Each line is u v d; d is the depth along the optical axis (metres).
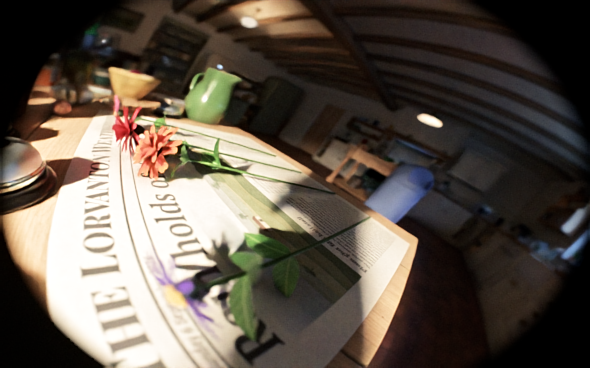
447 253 2.545
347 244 0.210
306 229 0.204
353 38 1.862
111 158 0.154
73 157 0.122
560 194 1.801
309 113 5.789
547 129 1.352
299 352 0.071
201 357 0.052
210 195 0.184
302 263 0.148
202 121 0.498
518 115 1.576
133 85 0.403
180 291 0.059
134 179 0.146
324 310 0.107
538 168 2.326
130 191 0.130
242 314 0.075
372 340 0.096
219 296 0.089
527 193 2.628
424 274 1.591
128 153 0.179
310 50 2.832
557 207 1.519
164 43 2.571
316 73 4.396
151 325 0.056
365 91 4.239
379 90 3.304
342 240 0.214
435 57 1.568
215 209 0.167
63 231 0.069
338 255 0.181
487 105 1.806
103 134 0.186
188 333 0.061
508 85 1.243
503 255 1.654
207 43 3.190
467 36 0.973
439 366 0.569
